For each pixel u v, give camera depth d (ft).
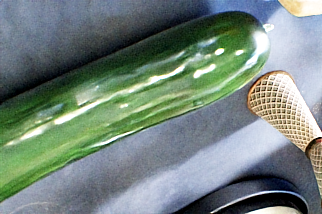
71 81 0.575
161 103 0.608
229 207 1.115
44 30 0.582
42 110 0.551
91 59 0.662
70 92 0.565
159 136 0.875
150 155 0.905
